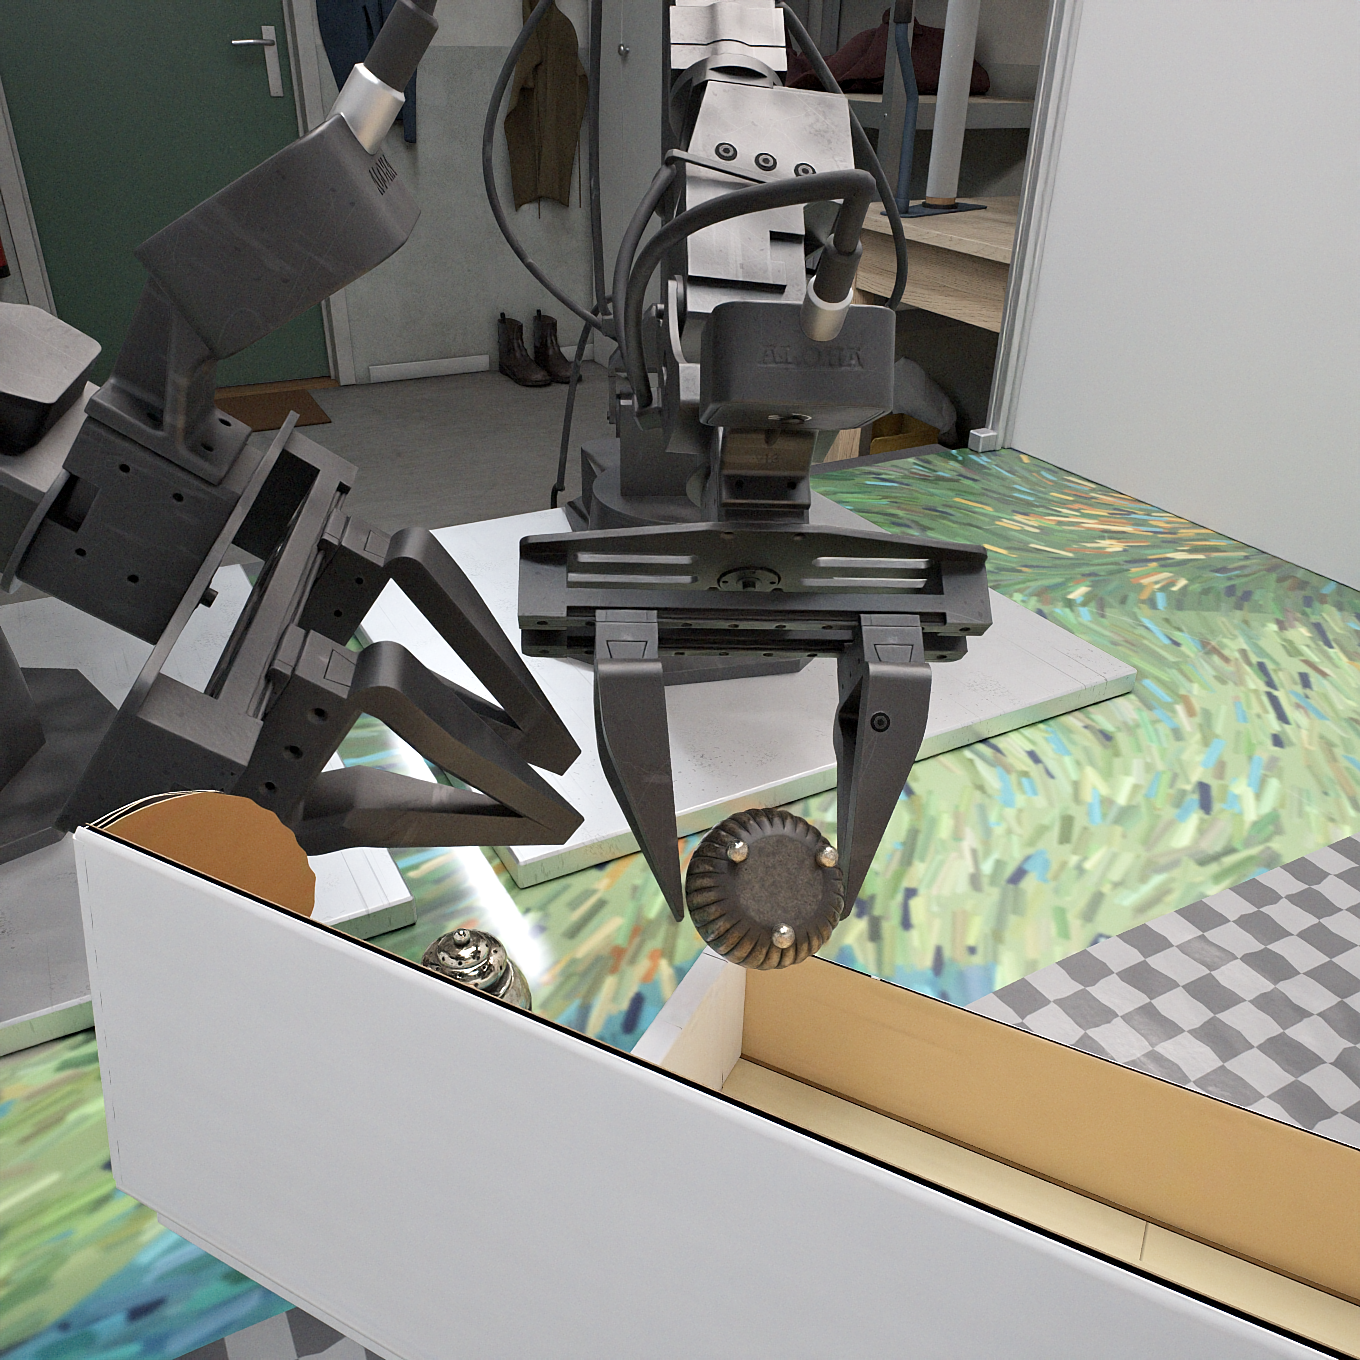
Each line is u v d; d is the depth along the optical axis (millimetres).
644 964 485
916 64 2635
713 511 360
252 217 212
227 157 3589
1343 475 821
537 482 3164
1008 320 1048
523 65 3687
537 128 3855
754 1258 114
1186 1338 94
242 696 230
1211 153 854
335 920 482
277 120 3606
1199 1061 442
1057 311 1017
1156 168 897
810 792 591
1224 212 855
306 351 3963
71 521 253
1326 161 781
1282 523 872
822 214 440
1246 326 861
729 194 270
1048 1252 98
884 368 285
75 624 712
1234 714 674
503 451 3391
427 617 309
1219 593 823
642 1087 114
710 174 411
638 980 477
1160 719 668
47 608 731
